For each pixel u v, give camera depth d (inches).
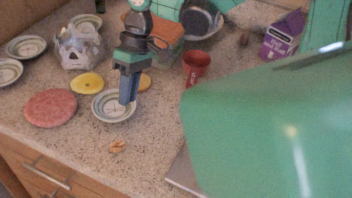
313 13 14.31
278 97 2.62
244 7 33.65
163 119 25.25
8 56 29.15
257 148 2.74
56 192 32.84
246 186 3.14
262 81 3.35
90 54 27.87
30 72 27.88
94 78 27.65
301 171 2.42
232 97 3.21
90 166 21.74
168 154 22.94
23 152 30.01
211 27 16.89
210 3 16.87
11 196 43.44
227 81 3.95
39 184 36.33
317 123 2.34
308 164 2.38
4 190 41.48
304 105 2.43
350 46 4.41
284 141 2.42
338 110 2.41
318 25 14.58
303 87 2.63
